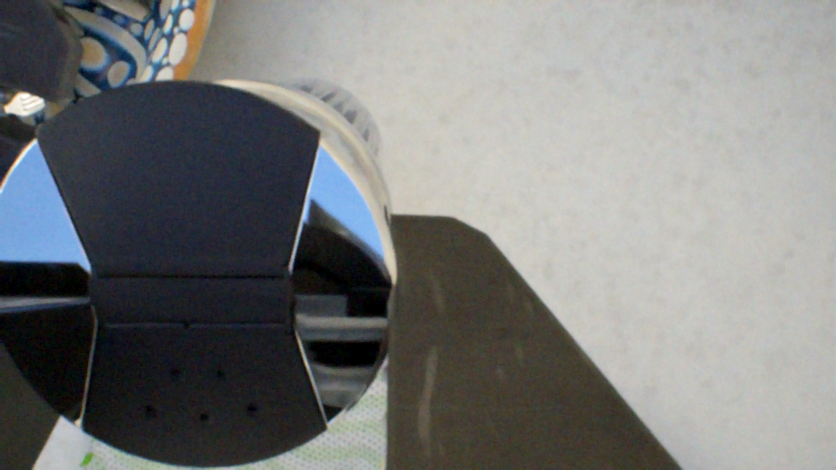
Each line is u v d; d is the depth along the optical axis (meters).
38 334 0.082
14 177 0.077
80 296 0.081
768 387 0.243
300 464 0.241
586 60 0.240
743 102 0.239
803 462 0.244
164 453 0.088
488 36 0.241
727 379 0.244
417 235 0.100
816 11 0.237
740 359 0.243
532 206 0.243
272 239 0.080
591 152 0.242
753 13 0.238
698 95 0.240
